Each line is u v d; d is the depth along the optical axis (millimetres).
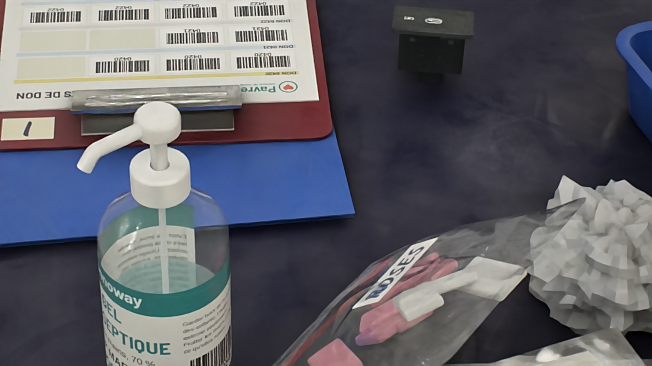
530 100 1144
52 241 1033
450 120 1127
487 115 1132
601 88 1155
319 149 1092
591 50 1188
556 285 968
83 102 1089
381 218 1052
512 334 976
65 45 1169
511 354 964
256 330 977
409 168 1089
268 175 1072
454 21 1132
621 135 1116
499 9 1226
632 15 1221
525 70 1170
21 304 992
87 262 1020
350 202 1053
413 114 1132
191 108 1080
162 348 866
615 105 1141
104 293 867
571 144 1109
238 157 1085
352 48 1188
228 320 890
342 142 1109
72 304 992
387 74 1165
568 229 981
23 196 1054
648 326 968
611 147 1107
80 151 1088
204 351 878
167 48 1167
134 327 861
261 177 1070
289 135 1098
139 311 852
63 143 1090
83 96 1099
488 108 1137
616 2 1234
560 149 1105
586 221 991
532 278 998
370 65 1173
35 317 984
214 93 1100
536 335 976
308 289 1003
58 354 962
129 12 1200
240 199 1054
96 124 1103
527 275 1014
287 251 1029
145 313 851
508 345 970
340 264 1020
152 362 874
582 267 962
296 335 975
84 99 1094
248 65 1153
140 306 849
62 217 1040
